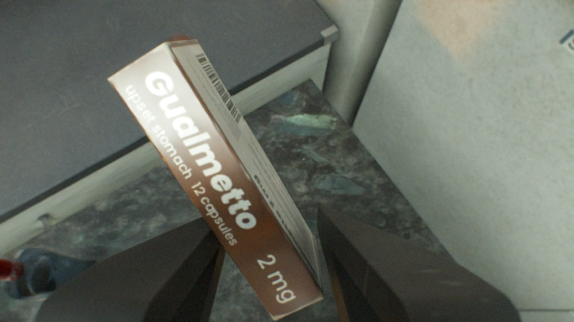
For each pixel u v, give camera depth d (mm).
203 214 112
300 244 124
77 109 643
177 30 692
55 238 426
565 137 457
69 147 620
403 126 763
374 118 852
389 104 766
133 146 630
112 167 661
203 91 107
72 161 611
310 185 439
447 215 794
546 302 655
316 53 725
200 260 105
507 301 70
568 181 486
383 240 103
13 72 671
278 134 462
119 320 69
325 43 696
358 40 677
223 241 115
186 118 103
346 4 651
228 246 115
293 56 674
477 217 703
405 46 629
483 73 515
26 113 643
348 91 833
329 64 827
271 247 115
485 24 472
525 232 609
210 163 107
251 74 657
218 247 126
